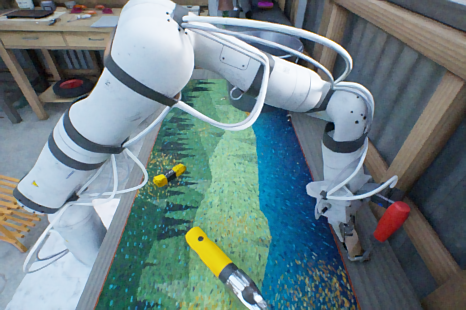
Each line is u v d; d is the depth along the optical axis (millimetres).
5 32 1818
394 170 567
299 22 1191
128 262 519
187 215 609
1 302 1171
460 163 480
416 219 564
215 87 1131
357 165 466
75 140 359
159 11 273
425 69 573
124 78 279
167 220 597
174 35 263
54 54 2548
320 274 509
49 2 2129
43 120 2312
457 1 450
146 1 281
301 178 712
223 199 649
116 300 464
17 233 1272
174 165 741
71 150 374
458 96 417
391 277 508
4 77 2529
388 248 556
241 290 432
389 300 475
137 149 2029
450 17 455
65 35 1842
